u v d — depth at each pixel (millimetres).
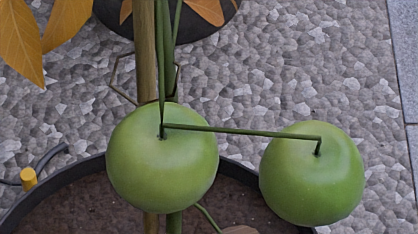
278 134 453
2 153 1176
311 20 1315
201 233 846
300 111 1230
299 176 461
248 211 862
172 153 440
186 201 450
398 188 1172
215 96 1237
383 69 1273
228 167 872
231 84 1249
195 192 449
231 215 858
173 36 551
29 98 1224
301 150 468
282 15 1318
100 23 1297
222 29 1300
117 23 1255
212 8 591
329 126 477
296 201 465
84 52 1268
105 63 1260
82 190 868
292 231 854
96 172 880
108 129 1202
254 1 1330
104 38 1283
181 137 445
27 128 1198
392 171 1185
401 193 1168
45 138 1191
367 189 1169
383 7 1333
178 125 442
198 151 444
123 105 1224
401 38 1302
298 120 1222
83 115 1213
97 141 1192
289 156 465
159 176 438
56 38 447
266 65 1269
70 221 848
